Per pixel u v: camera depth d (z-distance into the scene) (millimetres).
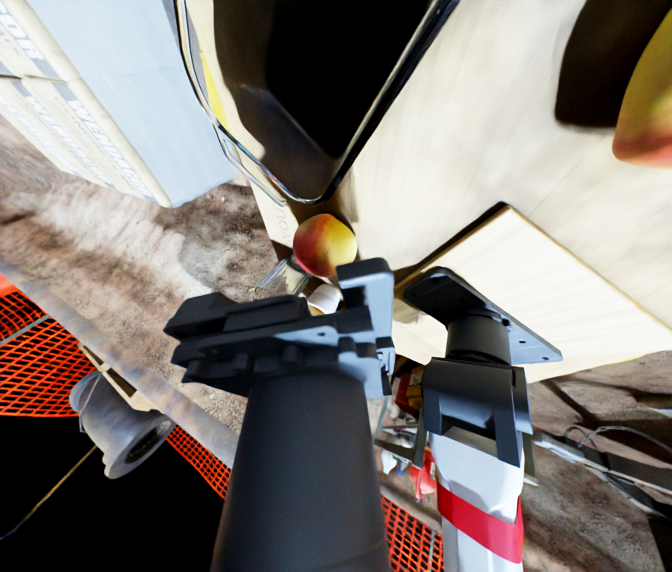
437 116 137
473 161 146
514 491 131
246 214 1295
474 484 145
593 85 102
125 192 945
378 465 2183
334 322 57
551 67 104
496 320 212
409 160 164
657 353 910
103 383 1382
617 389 1172
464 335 213
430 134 146
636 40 90
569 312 187
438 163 157
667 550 1112
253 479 54
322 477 52
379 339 101
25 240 1865
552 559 1739
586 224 144
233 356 68
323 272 230
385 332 96
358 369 69
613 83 100
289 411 62
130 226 1638
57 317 1236
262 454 57
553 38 98
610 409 1326
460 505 147
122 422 1154
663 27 72
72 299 1345
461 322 227
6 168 2156
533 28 98
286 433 58
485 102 123
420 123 144
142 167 749
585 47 96
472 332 209
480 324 212
